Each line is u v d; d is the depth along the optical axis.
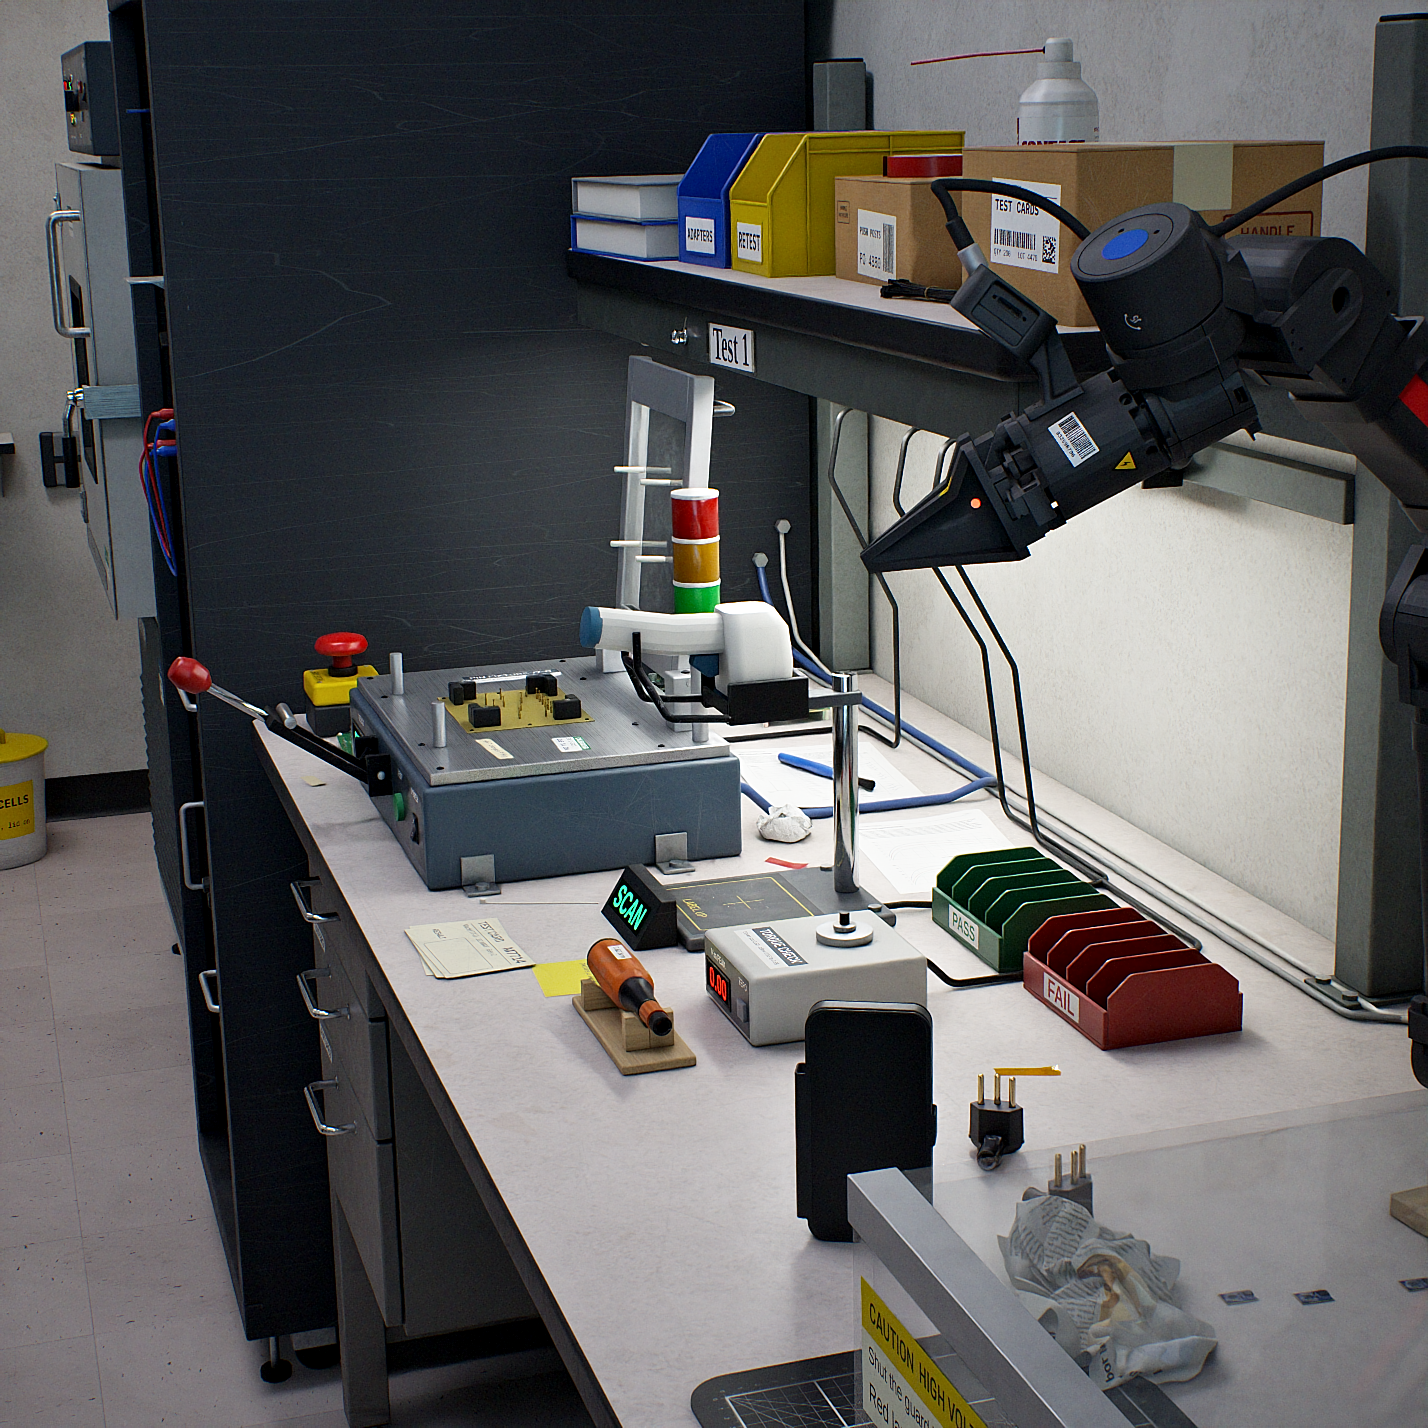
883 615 2.901
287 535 2.793
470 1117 1.659
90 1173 3.709
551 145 2.784
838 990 1.777
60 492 5.428
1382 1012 1.796
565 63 2.768
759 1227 1.486
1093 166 1.637
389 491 2.818
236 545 2.778
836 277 2.187
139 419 3.787
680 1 2.792
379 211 2.742
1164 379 1.145
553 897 2.120
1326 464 1.922
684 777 2.188
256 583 2.795
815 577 3.126
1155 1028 1.759
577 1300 1.401
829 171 2.201
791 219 2.202
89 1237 3.496
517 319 2.818
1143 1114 1.639
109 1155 3.771
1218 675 2.122
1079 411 1.167
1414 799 1.798
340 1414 3.004
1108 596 2.316
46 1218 3.560
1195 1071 1.710
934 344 1.729
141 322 3.225
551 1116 1.657
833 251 2.219
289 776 2.529
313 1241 3.000
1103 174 1.641
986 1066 1.727
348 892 2.146
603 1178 1.559
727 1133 1.624
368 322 2.767
